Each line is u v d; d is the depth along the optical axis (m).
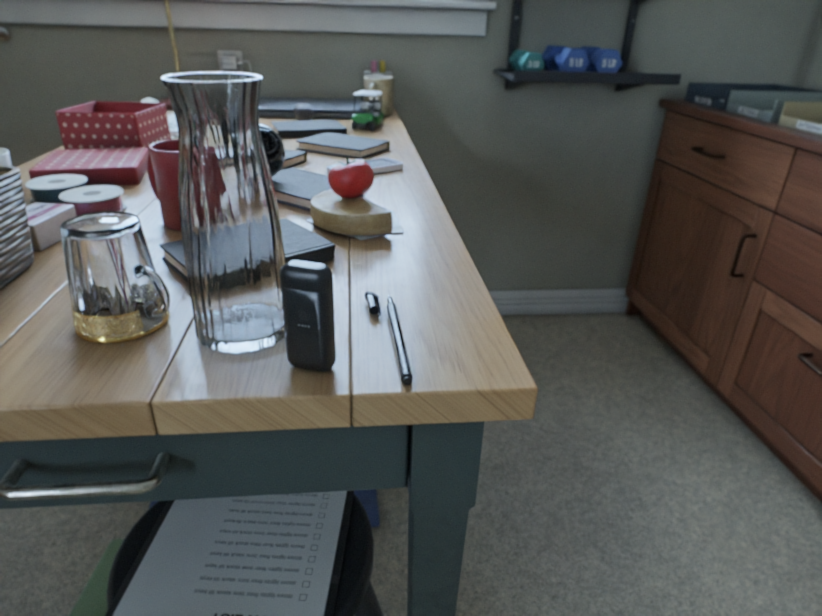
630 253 2.084
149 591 0.589
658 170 1.871
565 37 1.719
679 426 1.571
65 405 0.388
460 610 1.065
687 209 1.726
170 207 0.686
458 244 0.684
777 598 1.105
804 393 1.292
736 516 1.288
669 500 1.325
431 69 1.724
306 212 0.778
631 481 1.377
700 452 1.477
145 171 0.941
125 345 0.459
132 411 0.395
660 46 1.759
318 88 1.717
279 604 0.580
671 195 1.810
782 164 1.334
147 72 1.651
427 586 0.568
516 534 1.226
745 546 1.214
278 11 1.600
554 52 1.649
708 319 1.636
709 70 1.807
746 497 1.340
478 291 0.568
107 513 1.246
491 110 1.798
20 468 0.444
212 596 0.586
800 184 1.282
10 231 0.547
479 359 0.454
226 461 0.473
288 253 0.597
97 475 0.466
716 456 1.465
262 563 0.622
